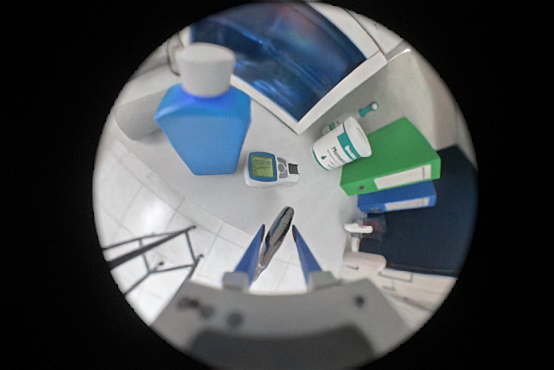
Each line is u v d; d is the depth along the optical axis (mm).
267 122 253
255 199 202
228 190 178
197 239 724
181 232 476
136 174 476
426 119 192
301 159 290
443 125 153
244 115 69
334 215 323
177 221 658
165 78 108
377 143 305
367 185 301
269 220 208
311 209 273
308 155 310
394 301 672
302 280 1178
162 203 606
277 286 994
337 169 389
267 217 207
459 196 121
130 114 51
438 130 180
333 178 359
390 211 355
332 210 322
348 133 208
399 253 241
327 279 55
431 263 134
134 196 451
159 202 590
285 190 242
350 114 284
